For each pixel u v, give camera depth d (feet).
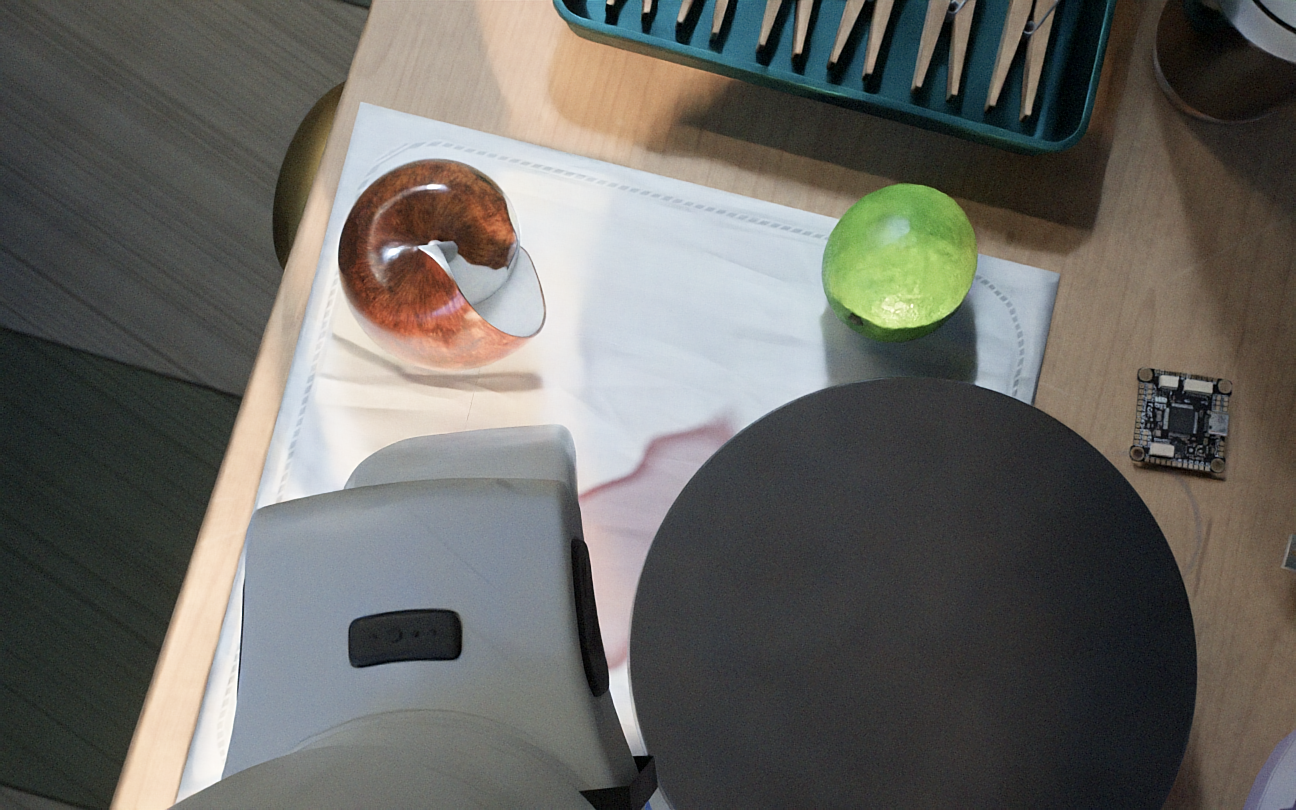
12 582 6.068
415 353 3.107
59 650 6.048
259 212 6.279
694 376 3.261
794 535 3.086
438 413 3.225
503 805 1.404
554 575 1.659
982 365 3.294
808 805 3.028
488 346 3.082
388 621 1.656
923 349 3.292
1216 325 3.333
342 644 1.661
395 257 3.108
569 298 3.266
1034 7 3.356
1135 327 3.323
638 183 3.300
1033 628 3.089
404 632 1.652
